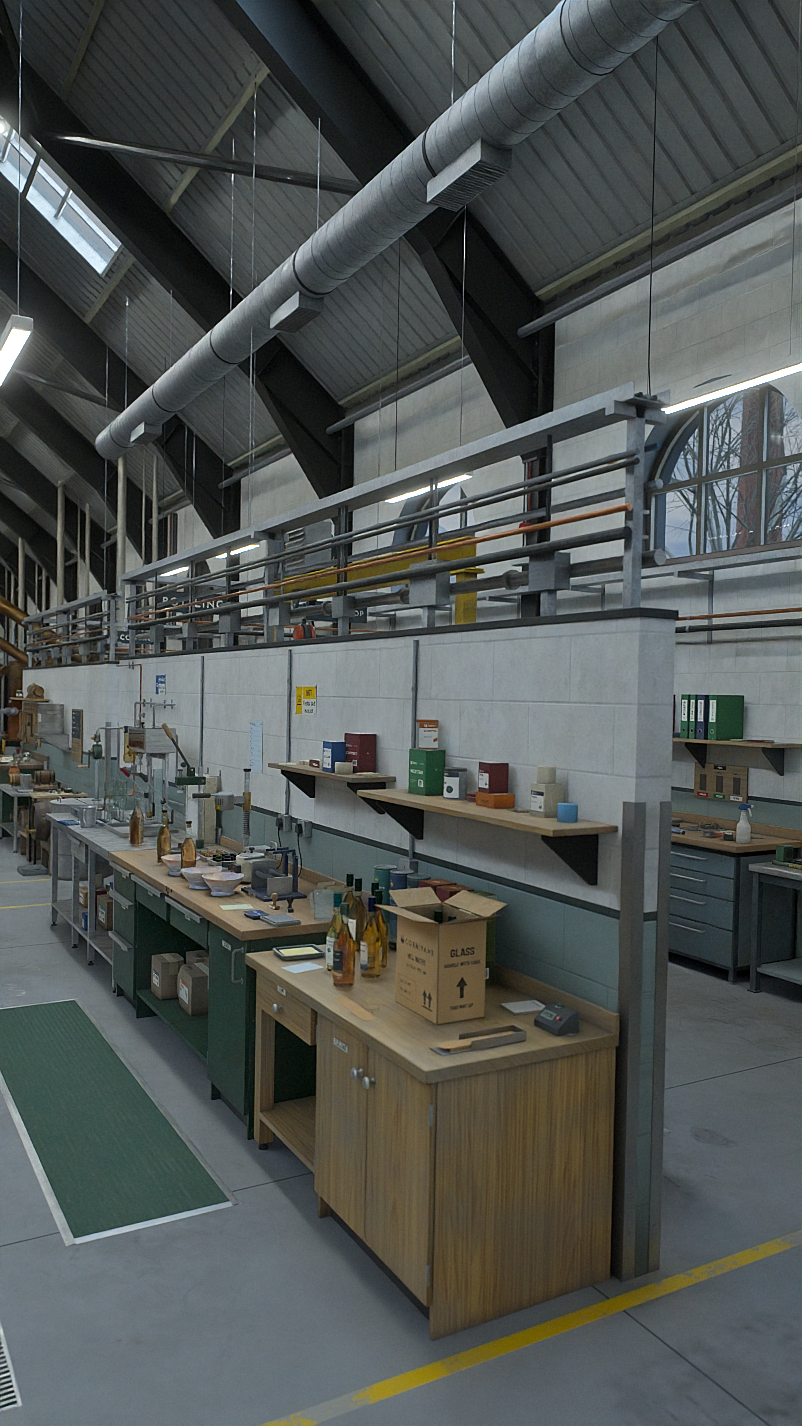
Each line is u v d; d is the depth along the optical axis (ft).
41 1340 9.224
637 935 10.256
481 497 12.742
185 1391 8.589
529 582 11.958
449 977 10.476
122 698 28.106
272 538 19.289
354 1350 9.169
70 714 37.374
